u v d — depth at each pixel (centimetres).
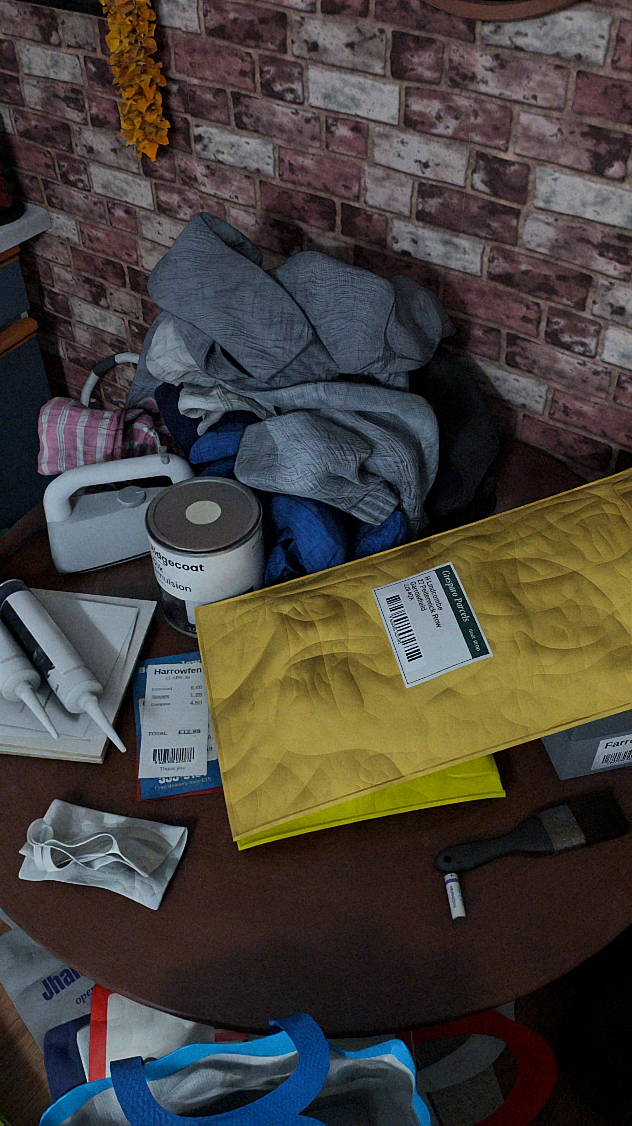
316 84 142.3
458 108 131.2
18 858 105.2
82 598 129.4
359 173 147.2
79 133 178.8
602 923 98.7
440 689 101.7
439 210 142.7
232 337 124.6
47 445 143.4
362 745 100.1
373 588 112.9
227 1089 88.3
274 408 135.8
